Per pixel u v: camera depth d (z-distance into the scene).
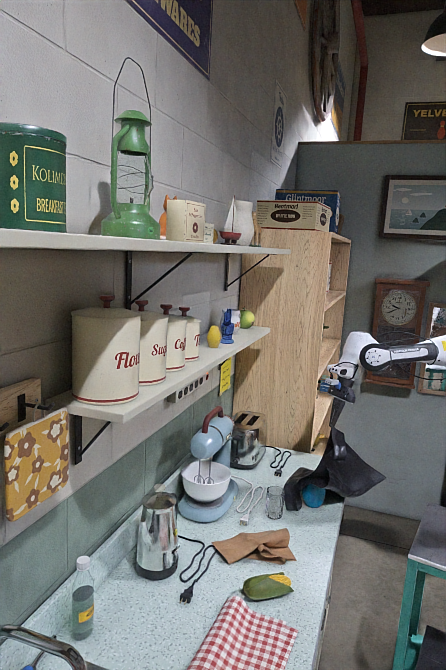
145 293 1.452
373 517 3.441
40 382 1.009
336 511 1.797
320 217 2.318
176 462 1.840
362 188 3.217
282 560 1.473
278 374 2.365
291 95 2.956
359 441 3.488
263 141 2.483
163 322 1.199
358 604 2.576
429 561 1.637
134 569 1.415
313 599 1.335
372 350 1.680
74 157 1.067
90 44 1.075
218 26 1.754
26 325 0.982
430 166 3.066
